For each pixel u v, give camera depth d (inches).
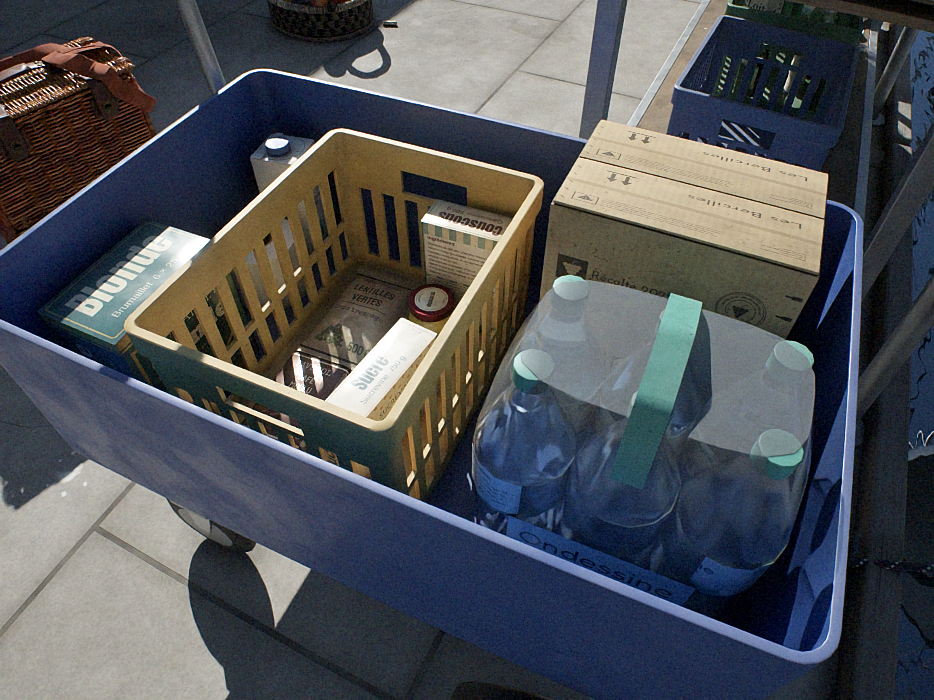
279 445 19.26
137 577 38.96
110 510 41.91
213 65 34.58
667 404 16.85
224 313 29.35
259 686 34.98
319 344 33.97
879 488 40.50
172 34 91.04
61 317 26.36
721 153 25.74
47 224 26.56
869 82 65.95
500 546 17.31
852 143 57.62
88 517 41.55
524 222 28.61
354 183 35.06
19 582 38.54
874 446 42.91
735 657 16.30
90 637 36.50
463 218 31.42
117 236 30.27
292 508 22.45
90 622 37.07
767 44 56.60
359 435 21.51
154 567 39.40
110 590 38.38
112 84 49.20
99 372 21.10
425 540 19.28
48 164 49.28
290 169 30.63
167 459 24.80
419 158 31.95
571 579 16.95
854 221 26.76
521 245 30.43
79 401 24.47
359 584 25.83
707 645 16.46
